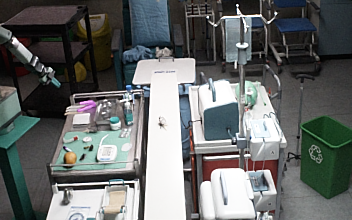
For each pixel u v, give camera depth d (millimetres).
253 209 1547
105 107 3185
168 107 2996
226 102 2671
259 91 3258
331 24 5657
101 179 2681
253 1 6036
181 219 2104
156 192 2280
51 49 4925
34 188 4011
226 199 1547
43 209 3766
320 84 5342
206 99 2756
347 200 3618
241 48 1972
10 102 2989
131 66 4990
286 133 4512
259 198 2246
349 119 4651
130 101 3186
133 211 2343
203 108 2710
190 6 6037
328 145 3415
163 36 5220
